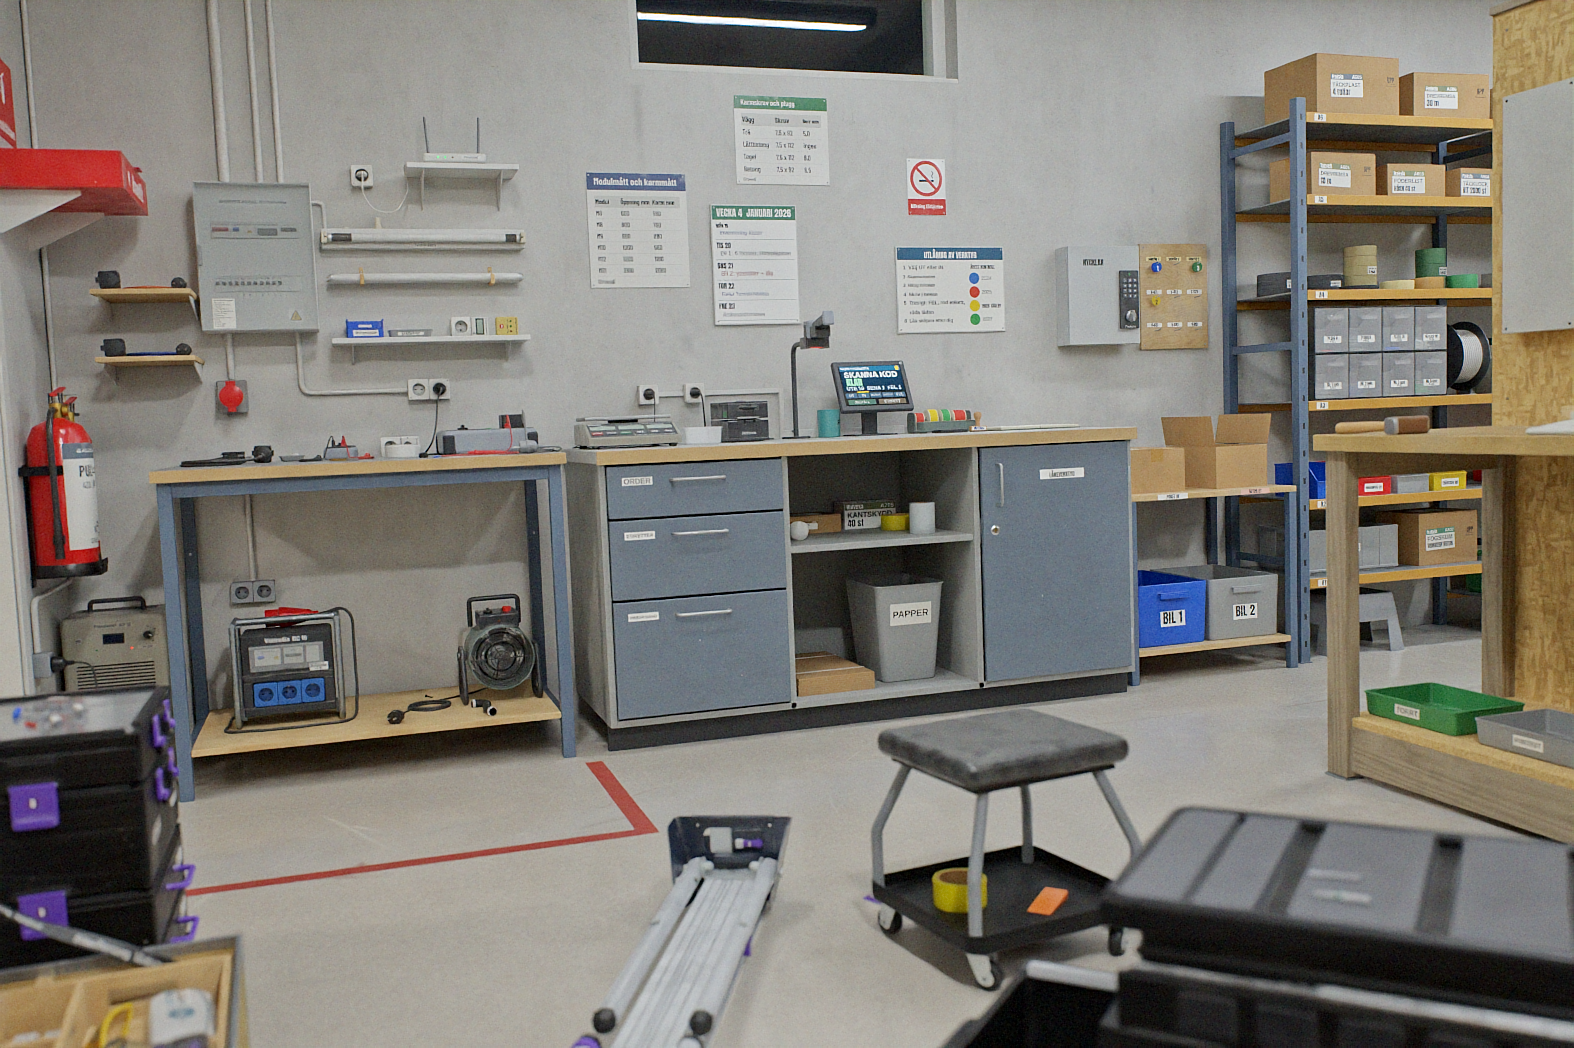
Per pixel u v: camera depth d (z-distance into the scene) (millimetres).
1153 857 1444
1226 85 5255
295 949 2601
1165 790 3436
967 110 4919
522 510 4505
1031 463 4375
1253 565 5434
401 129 4309
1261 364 5386
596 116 4500
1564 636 3462
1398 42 5496
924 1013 2220
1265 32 5295
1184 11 5176
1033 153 5013
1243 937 1273
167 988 1880
